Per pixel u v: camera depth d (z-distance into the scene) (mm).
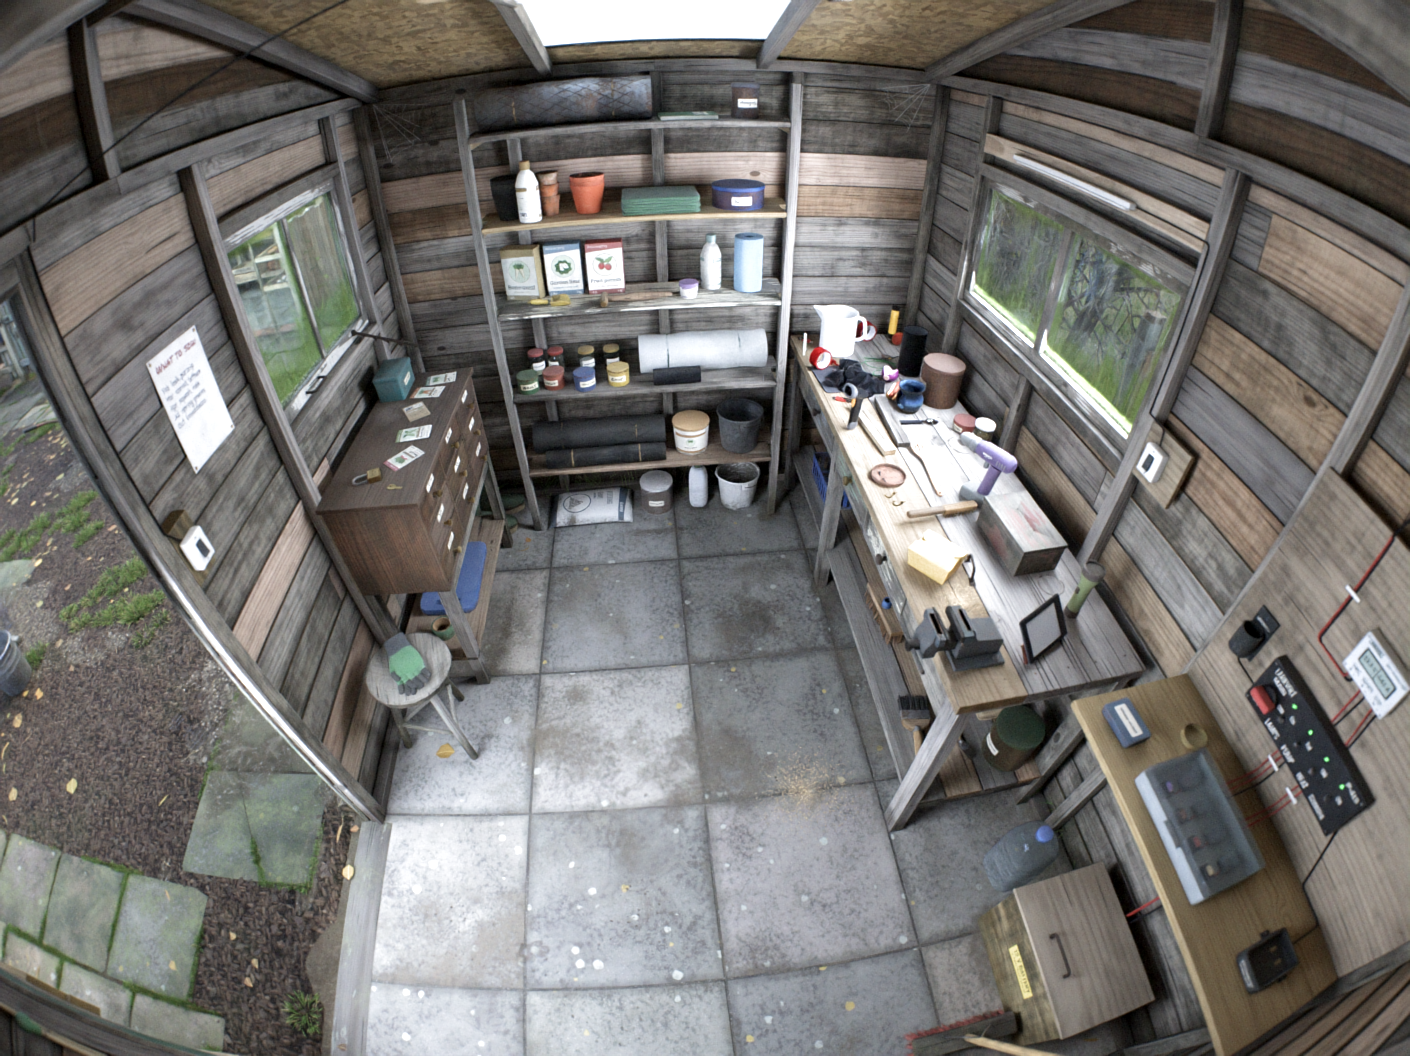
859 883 1794
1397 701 647
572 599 2726
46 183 646
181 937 1427
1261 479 1061
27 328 665
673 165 2305
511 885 1772
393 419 2098
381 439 2000
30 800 1629
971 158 2095
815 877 1816
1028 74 1622
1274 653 976
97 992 1141
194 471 1206
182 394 1154
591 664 2462
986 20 1478
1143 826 976
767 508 3154
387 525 1796
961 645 1399
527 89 1853
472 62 1819
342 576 1931
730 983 1561
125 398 964
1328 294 820
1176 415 1313
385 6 1198
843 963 1599
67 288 763
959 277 2263
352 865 1765
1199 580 1266
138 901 1476
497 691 2349
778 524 3110
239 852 1724
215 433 1287
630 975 1574
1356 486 815
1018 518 1695
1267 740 975
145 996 1213
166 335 1085
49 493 3328
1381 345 691
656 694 2359
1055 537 1633
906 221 2544
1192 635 1290
